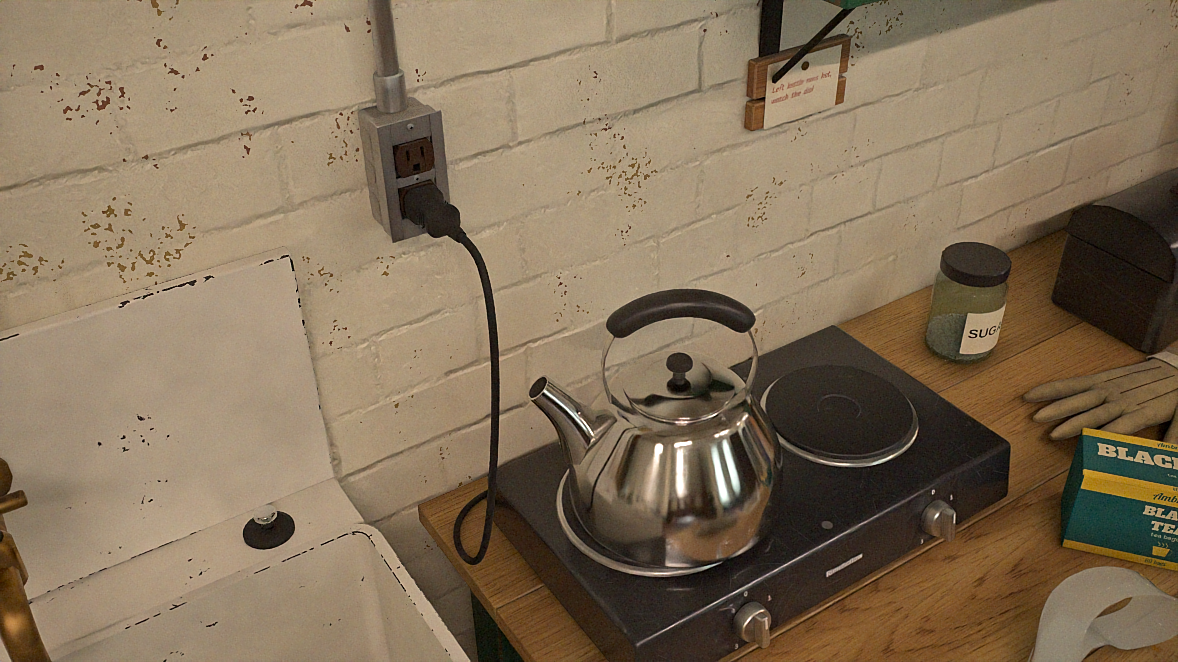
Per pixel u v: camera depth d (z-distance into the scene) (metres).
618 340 1.229
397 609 1.007
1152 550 1.076
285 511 1.041
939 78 1.315
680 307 0.926
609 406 0.984
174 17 0.810
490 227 1.058
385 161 0.907
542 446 1.243
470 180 1.020
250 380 0.972
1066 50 1.427
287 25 0.859
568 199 1.094
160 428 0.946
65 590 0.966
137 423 0.931
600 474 0.976
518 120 1.017
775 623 1.015
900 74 1.274
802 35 1.161
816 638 1.023
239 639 1.005
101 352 0.884
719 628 0.975
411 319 1.059
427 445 1.148
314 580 1.021
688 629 0.954
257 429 1.000
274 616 1.015
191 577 0.976
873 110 1.278
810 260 1.346
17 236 0.824
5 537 0.790
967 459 1.106
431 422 1.135
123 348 0.892
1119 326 1.383
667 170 1.148
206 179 0.882
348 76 0.906
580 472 0.999
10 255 0.827
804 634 1.027
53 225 0.834
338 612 1.058
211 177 0.884
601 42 1.026
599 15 1.011
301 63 0.879
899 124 1.315
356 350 1.041
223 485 1.009
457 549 1.108
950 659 1.002
